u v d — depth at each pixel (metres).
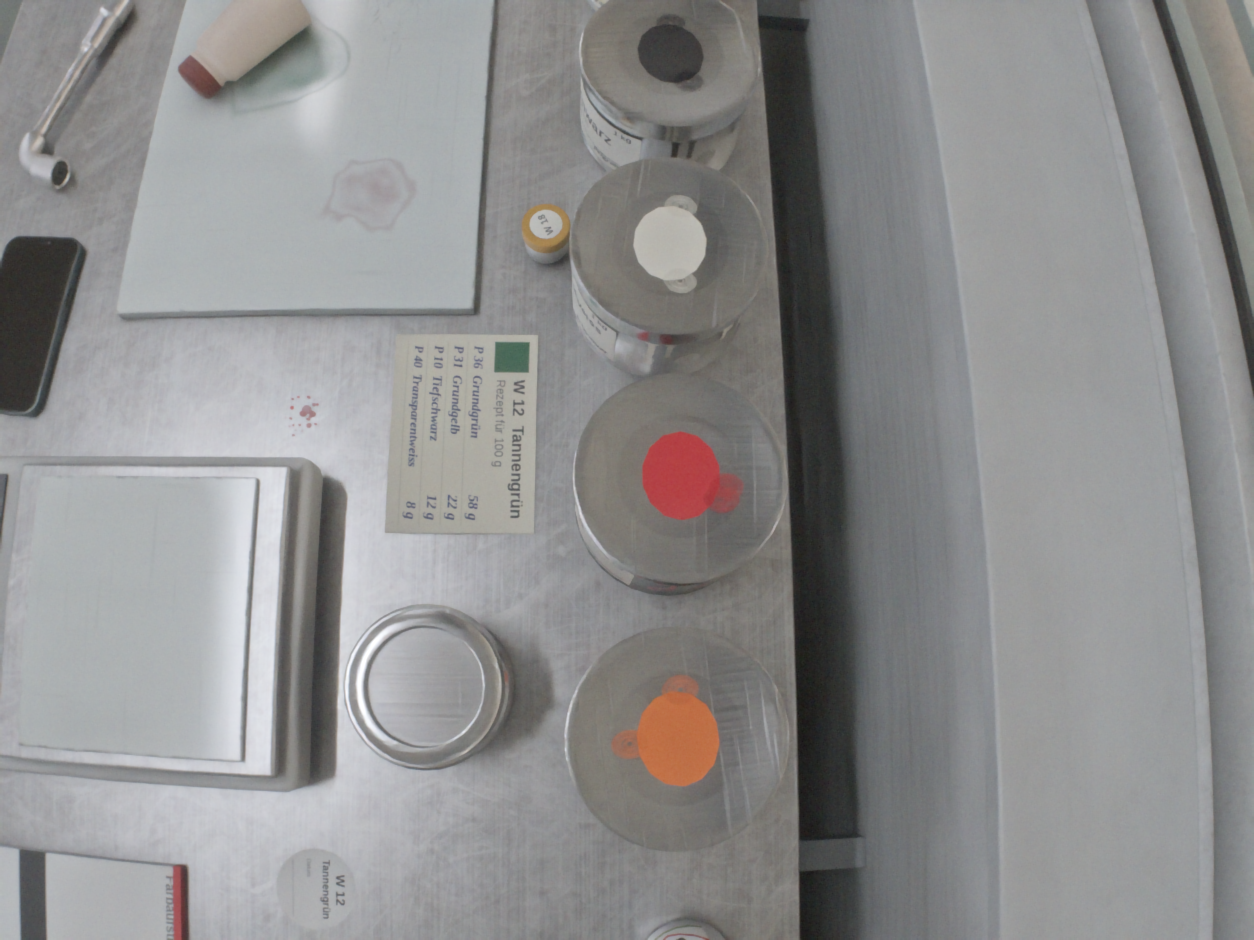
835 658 0.985
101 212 0.678
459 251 0.674
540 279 0.686
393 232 0.675
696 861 0.599
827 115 1.011
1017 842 0.545
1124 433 0.613
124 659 0.539
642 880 0.594
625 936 0.585
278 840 0.583
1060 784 0.555
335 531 0.634
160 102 0.691
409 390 0.659
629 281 0.593
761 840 0.605
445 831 0.593
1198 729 0.590
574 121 0.720
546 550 0.641
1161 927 0.536
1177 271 0.636
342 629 0.619
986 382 0.614
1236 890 0.537
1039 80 0.679
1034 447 0.606
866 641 0.880
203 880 0.573
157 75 0.710
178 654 0.543
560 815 0.601
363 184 0.683
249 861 0.579
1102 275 0.641
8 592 0.547
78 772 0.540
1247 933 0.518
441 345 0.668
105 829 0.575
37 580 0.546
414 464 0.647
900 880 0.755
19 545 0.555
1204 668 0.601
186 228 0.666
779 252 1.270
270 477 0.577
